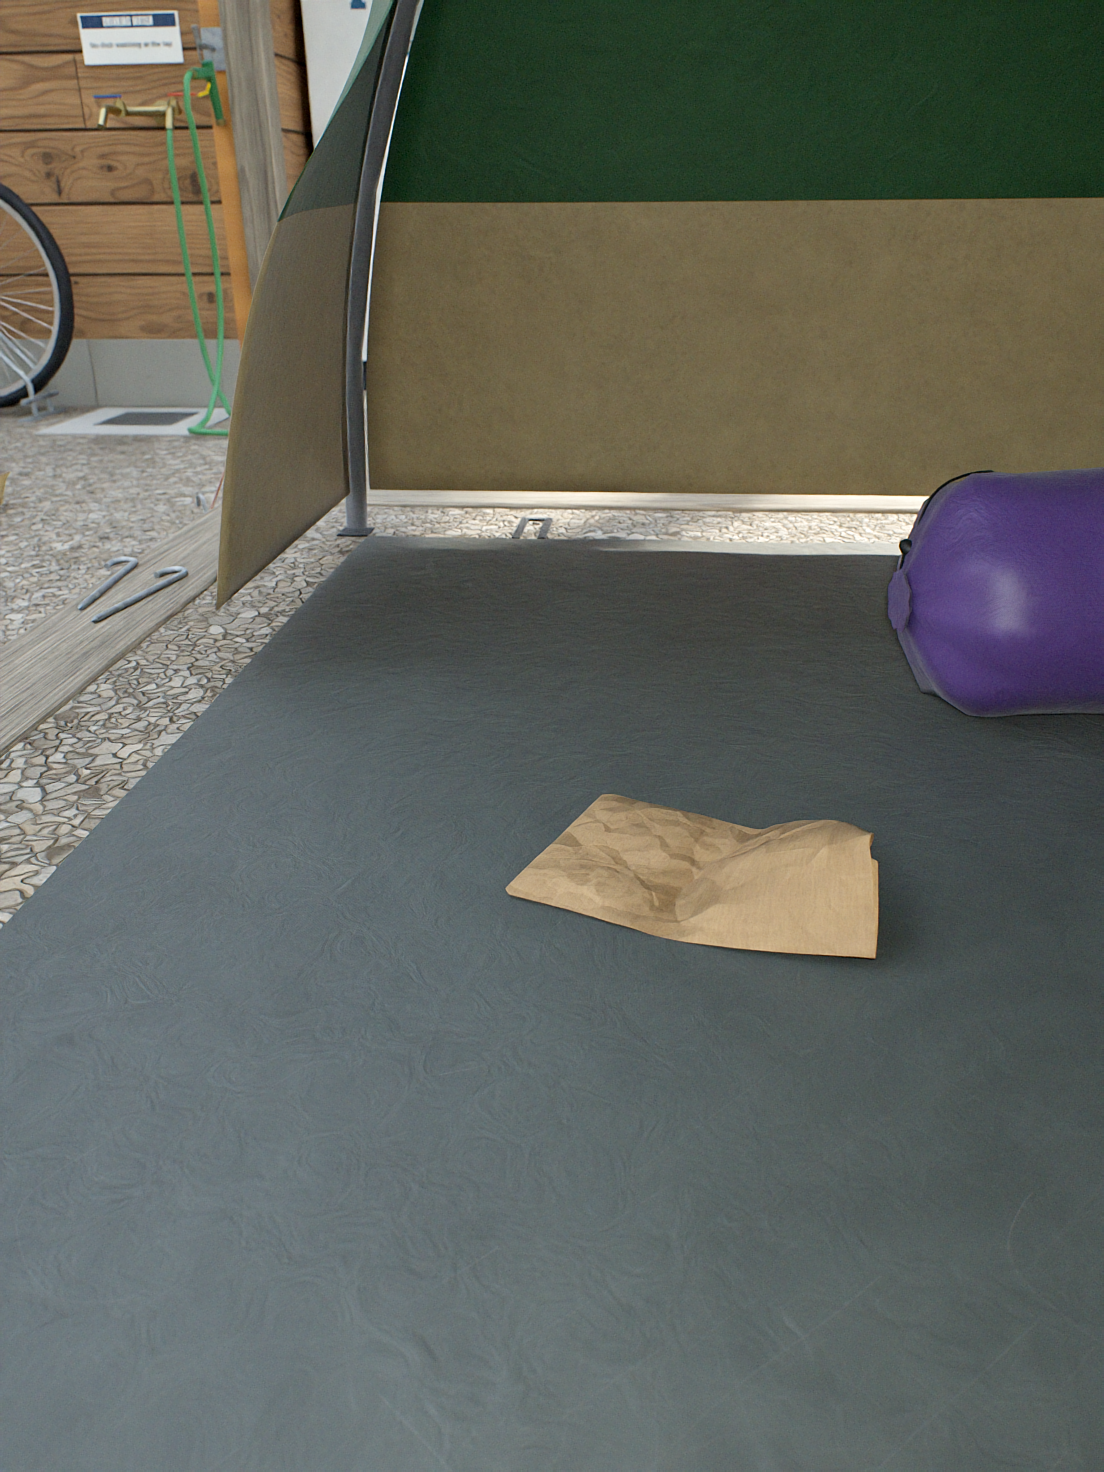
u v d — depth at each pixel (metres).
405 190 1.403
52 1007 0.677
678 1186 0.550
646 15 1.238
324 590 1.403
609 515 1.739
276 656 1.203
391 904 0.775
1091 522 0.945
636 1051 0.637
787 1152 0.569
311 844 0.850
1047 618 0.931
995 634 0.942
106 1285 0.501
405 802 0.905
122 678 1.157
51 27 3.149
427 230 1.431
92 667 1.164
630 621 1.289
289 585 1.435
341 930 0.748
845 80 1.269
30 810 0.905
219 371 3.262
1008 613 0.935
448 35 1.274
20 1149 0.573
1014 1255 0.513
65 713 1.079
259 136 3.196
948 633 0.973
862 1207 0.538
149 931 0.749
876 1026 0.654
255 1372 0.465
